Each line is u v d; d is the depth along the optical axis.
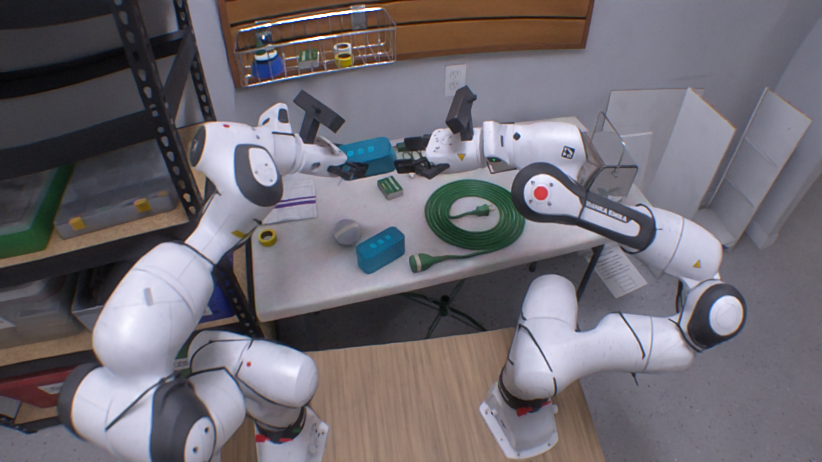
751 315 1.896
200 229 0.692
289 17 1.095
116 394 0.419
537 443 0.984
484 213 1.249
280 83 1.252
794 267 2.107
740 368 1.703
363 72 1.309
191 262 0.511
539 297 0.843
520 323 0.828
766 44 1.620
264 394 0.725
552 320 0.798
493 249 1.171
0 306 1.091
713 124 1.486
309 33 1.148
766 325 1.851
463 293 1.997
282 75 1.214
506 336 1.219
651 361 0.739
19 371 1.136
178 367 1.456
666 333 0.739
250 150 0.672
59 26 0.893
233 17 1.041
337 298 1.080
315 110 0.779
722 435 1.500
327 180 1.351
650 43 1.486
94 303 1.214
